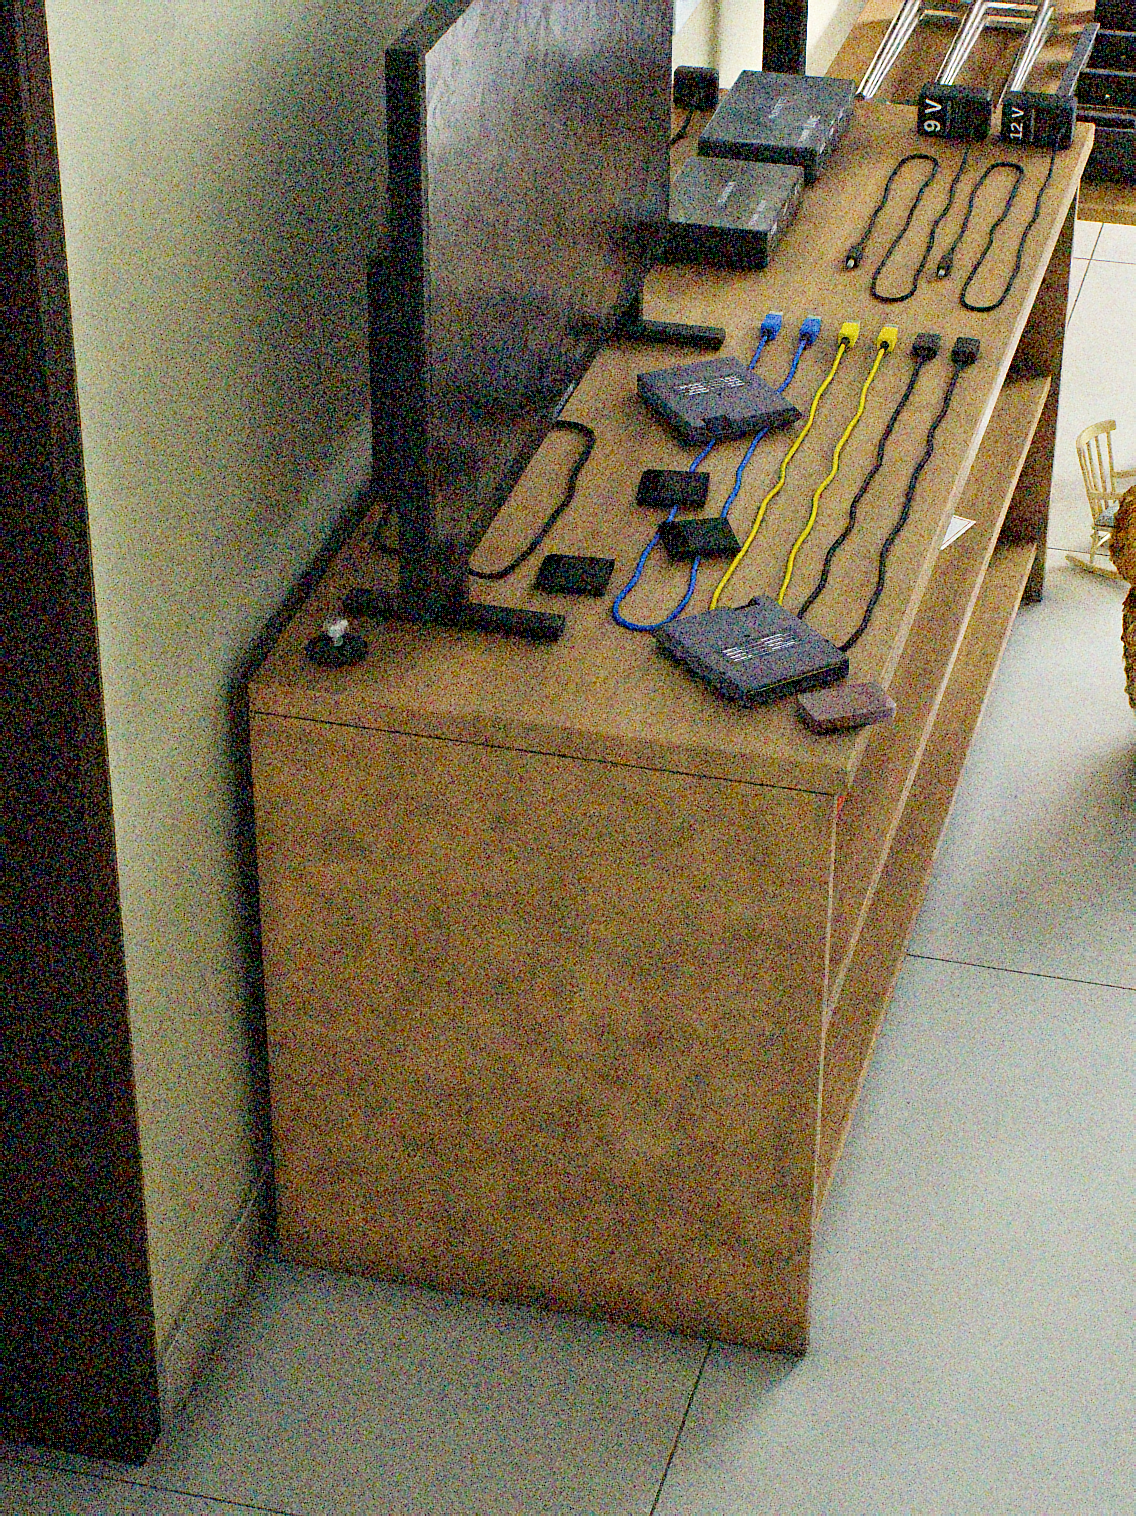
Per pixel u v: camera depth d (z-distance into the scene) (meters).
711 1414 2.587
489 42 2.357
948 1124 2.897
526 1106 2.585
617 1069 2.543
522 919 2.493
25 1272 2.462
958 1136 2.883
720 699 2.430
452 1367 2.631
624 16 2.734
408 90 2.212
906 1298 2.703
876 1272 2.730
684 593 2.566
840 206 3.227
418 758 2.443
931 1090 2.938
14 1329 2.496
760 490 2.715
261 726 2.466
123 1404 2.507
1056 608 3.682
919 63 4.286
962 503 3.289
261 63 2.352
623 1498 2.509
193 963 2.482
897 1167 2.846
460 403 2.415
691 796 2.397
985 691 3.374
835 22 4.545
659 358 2.930
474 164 2.363
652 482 2.712
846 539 2.643
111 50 2.084
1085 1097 2.930
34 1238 2.442
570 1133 2.587
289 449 2.531
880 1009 2.908
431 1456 2.547
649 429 2.810
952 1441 2.562
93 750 2.224
